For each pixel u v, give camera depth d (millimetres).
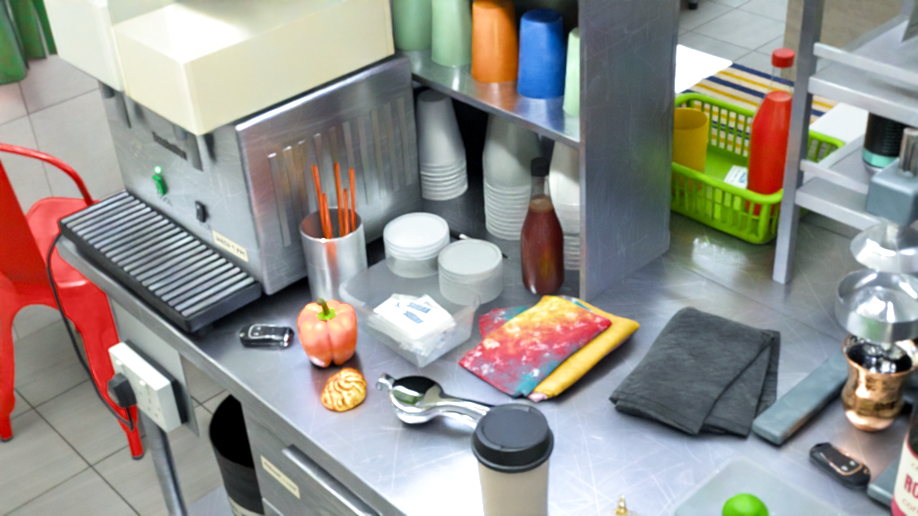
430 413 1460
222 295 1673
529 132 1760
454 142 1910
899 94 1450
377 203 1789
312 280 1681
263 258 1673
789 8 3336
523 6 1775
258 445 1684
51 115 2953
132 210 1889
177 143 1717
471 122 1996
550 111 1625
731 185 1739
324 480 1502
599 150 1561
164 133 1736
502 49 1689
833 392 1464
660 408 1448
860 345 1418
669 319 1639
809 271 1715
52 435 2805
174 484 2259
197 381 2943
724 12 4708
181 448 2738
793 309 1641
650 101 1599
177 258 1761
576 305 1634
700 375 1485
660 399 1456
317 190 1670
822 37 3275
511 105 1648
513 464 1237
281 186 1644
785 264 1672
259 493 1949
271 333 1644
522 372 1538
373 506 1420
